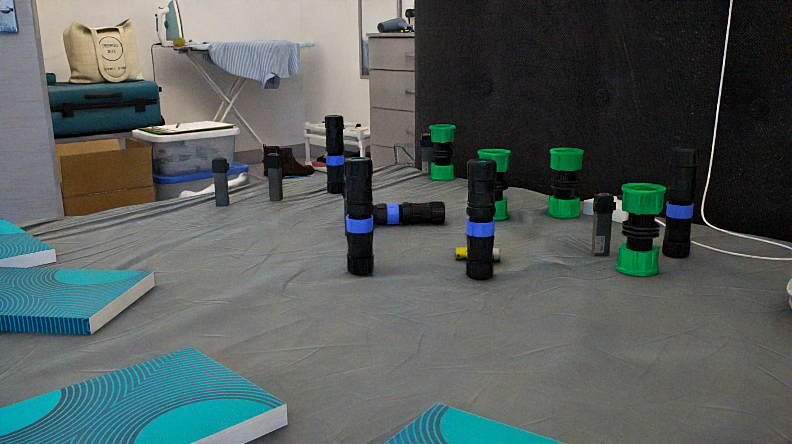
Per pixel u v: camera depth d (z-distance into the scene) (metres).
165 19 4.383
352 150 5.033
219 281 0.768
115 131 4.074
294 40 5.214
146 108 4.040
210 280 0.771
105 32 3.906
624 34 1.071
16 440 0.443
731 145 0.985
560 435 0.469
